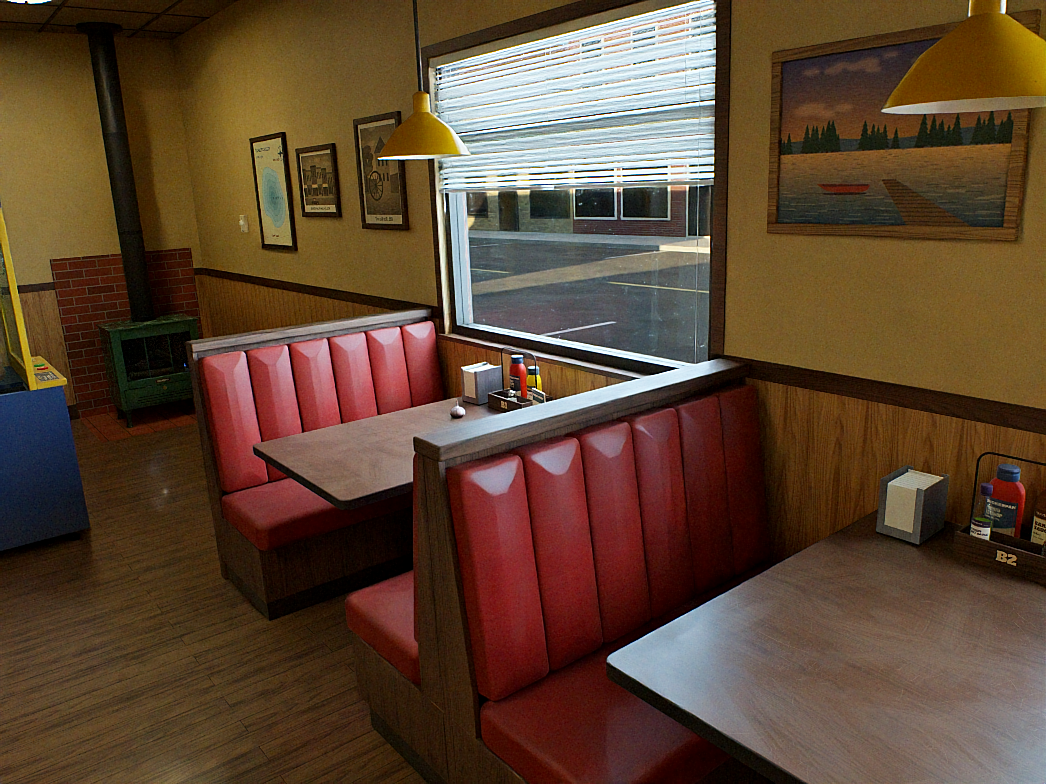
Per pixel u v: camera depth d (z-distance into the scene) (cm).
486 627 184.7
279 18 461.4
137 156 615.3
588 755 169.3
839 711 134.1
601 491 204.3
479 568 182.6
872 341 216.4
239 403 327.2
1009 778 117.0
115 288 620.9
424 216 380.0
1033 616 159.6
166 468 498.9
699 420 226.5
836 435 230.6
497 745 184.7
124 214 579.2
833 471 233.6
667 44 251.8
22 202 572.6
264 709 260.3
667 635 159.1
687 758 171.1
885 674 143.4
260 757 237.8
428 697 209.7
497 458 187.5
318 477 255.6
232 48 524.6
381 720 243.0
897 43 193.4
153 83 612.9
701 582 231.6
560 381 324.3
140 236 589.6
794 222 226.5
